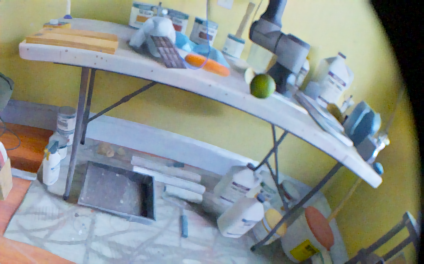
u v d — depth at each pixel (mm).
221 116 952
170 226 1003
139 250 940
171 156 1278
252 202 765
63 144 1224
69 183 1043
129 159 1301
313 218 652
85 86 689
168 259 901
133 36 529
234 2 524
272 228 783
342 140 294
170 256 909
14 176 1243
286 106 398
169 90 1000
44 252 977
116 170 1178
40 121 1483
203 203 1070
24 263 952
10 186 1187
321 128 343
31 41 575
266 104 386
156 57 518
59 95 1301
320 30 327
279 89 422
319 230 605
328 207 747
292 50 325
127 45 579
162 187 1155
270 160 946
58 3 877
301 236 695
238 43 575
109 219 1056
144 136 1261
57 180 1224
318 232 601
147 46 541
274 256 812
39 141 1439
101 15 855
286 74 383
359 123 249
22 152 1381
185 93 969
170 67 462
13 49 1159
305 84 548
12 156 1364
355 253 463
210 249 902
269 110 387
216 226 973
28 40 582
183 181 1117
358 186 492
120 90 1125
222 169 1160
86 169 1169
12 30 1067
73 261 940
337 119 360
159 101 1073
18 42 1115
